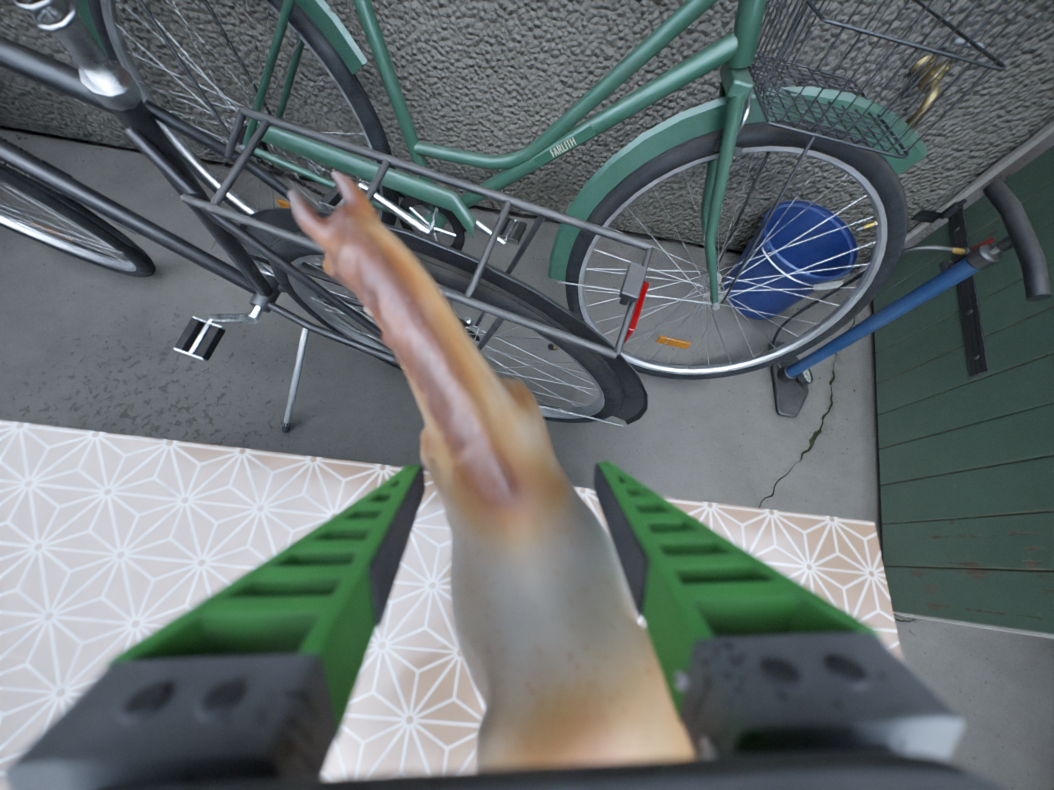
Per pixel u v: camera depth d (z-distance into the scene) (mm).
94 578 250
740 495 1123
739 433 1190
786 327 1346
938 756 51
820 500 1142
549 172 1244
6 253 1153
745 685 52
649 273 1367
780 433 1204
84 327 1100
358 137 1205
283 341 1145
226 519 270
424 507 285
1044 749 976
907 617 1052
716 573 75
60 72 381
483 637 95
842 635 59
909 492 1062
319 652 56
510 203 429
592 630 90
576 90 1019
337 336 836
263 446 1037
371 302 93
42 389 1031
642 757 80
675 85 632
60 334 1086
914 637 1036
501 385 109
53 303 1115
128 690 50
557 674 85
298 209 100
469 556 105
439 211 977
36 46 1064
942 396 1055
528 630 90
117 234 830
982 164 1074
